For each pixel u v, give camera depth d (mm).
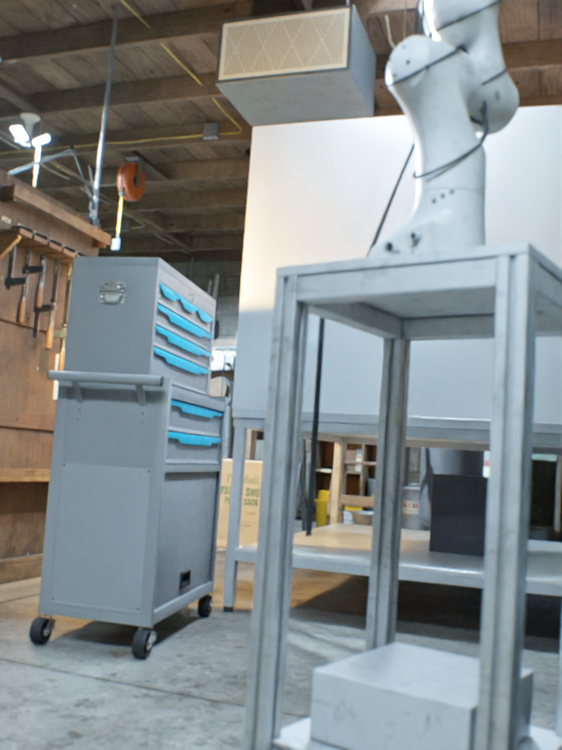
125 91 4484
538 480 6677
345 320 1298
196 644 2239
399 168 2705
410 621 2776
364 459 6863
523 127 2582
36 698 1654
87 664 1948
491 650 923
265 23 3270
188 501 2385
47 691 1708
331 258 2745
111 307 2198
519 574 927
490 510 946
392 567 1407
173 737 1490
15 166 6017
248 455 5309
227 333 7787
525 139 2576
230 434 5378
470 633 2629
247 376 2794
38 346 3161
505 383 957
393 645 1319
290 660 2133
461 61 1197
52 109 4641
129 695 1728
